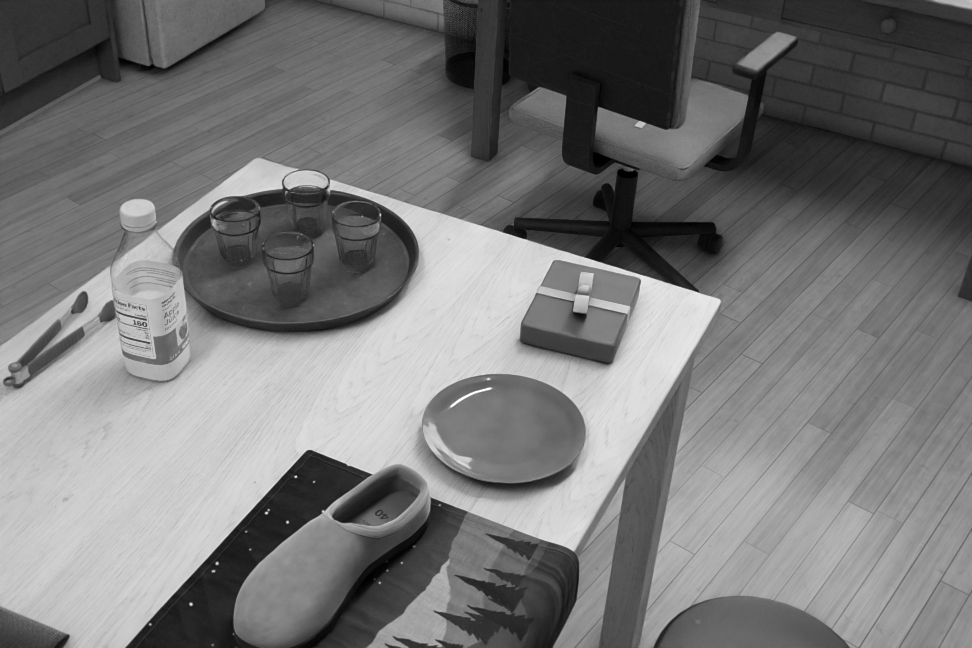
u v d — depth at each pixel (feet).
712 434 8.783
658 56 8.182
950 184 11.813
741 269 10.475
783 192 11.537
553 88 8.849
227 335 5.432
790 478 8.462
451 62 12.873
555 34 8.570
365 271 5.851
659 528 6.632
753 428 8.856
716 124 9.313
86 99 12.308
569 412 5.057
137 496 4.632
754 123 9.070
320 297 5.667
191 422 4.972
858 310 10.083
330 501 4.657
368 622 4.212
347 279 5.791
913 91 11.952
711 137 9.159
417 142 11.948
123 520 4.532
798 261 10.617
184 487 4.681
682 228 10.393
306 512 4.605
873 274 10.515
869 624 7.479
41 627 4.066
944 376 9.447
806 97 12.465
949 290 10.380
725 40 12.527
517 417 5.064
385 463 4.839
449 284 5.825
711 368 9.382
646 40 8.167
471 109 12.550
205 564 4.381
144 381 5.159
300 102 12.485
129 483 4.684
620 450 4.967
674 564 7.785
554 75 8.777
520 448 4.917
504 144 12.003
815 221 11.153
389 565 4.419
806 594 7.643
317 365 5.299
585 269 5.778
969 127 11.896
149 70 12.884
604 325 5.438
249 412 5.037
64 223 10.519
